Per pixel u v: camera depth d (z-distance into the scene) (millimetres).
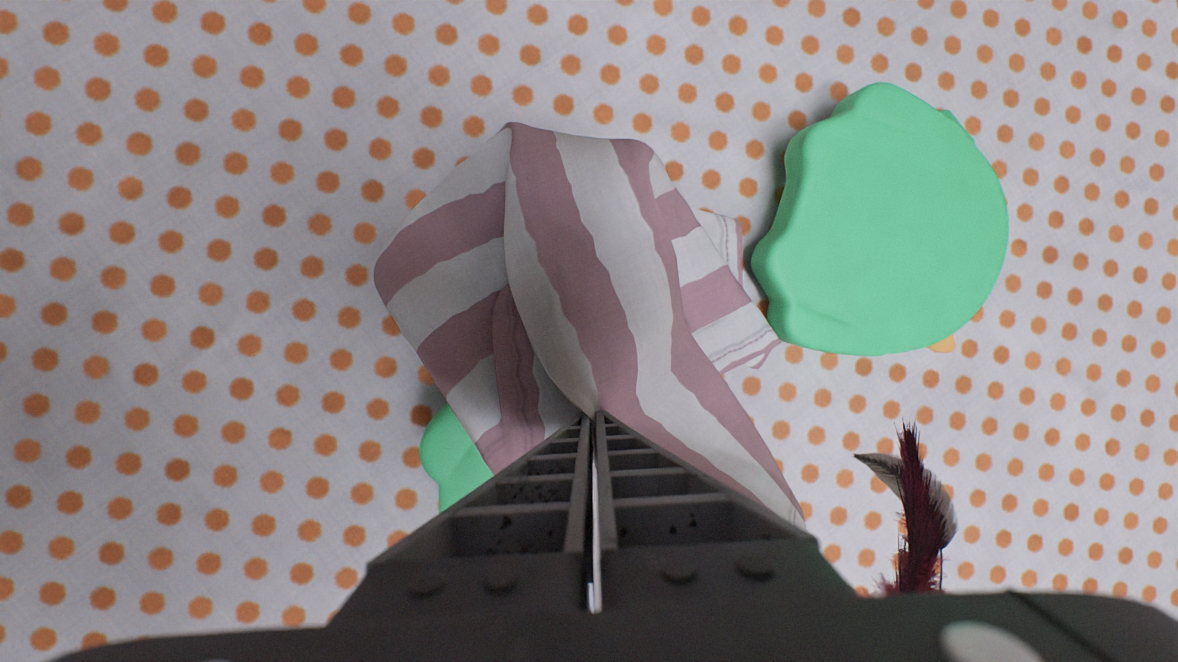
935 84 236
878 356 234
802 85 228
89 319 192
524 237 171
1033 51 243
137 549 194
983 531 241
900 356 235
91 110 191
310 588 203
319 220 202
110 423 193
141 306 194
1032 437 244
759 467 192
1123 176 250
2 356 188
